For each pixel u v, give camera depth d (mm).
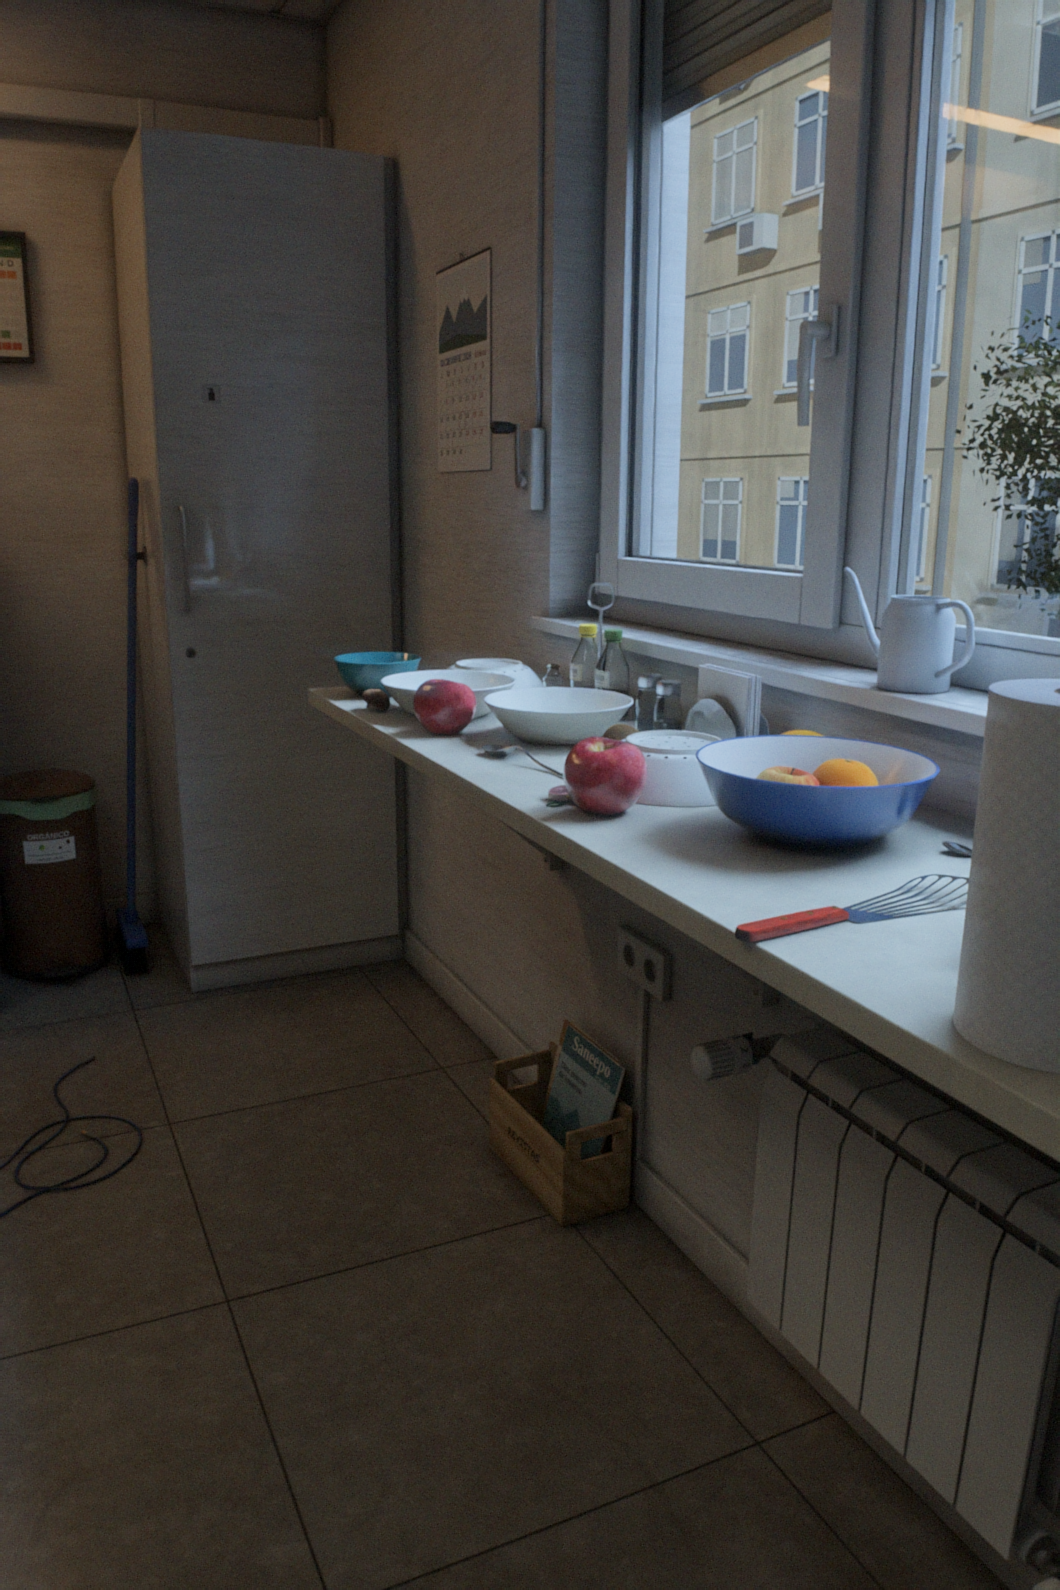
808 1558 1366
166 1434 1548
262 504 2749
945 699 1322
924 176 1398
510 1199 2104
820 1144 1396
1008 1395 1147
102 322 3038
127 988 2997
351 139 2983
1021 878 698
